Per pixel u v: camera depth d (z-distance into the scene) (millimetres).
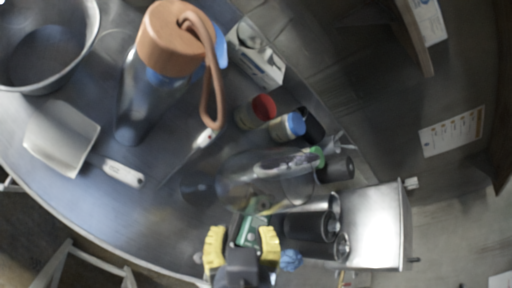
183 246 263
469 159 574
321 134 572
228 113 437
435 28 235
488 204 606
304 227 378
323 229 347
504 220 430
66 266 448
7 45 107
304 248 412
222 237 181
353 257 432
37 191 133
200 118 380
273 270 128
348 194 601
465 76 376
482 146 509
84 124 195
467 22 272
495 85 323
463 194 823
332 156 738
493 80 319
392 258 347
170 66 109
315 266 458
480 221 599
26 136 137
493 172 424
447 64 387
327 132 760
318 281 443
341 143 786
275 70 529
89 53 244
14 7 93
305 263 436
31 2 121
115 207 215
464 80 387
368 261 391
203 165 349
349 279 562
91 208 188
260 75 513
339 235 384
